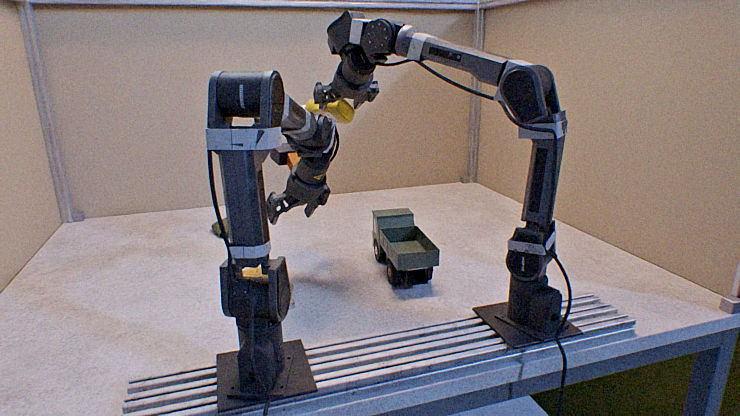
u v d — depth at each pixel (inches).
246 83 24.05
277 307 26.22
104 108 59.07
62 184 58.93
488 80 30.40
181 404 26.44
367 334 32.94
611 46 48.30
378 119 70.20
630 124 47.08
